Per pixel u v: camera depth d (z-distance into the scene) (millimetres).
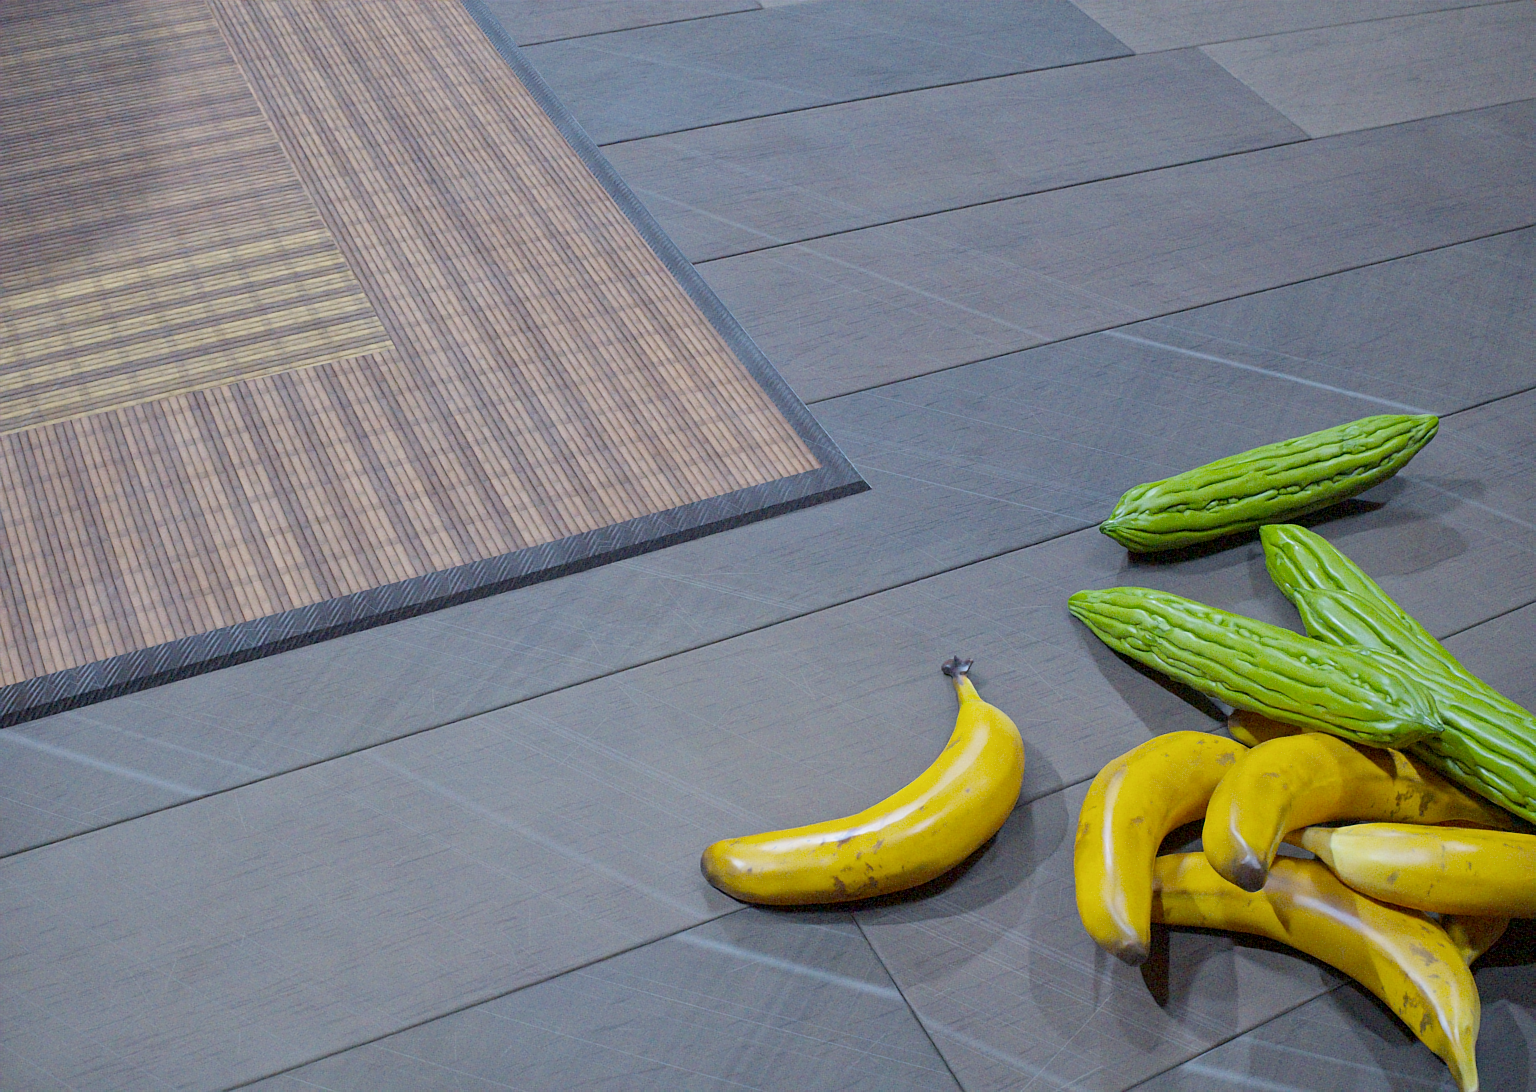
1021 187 1053
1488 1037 657
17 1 1097
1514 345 993
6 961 617
